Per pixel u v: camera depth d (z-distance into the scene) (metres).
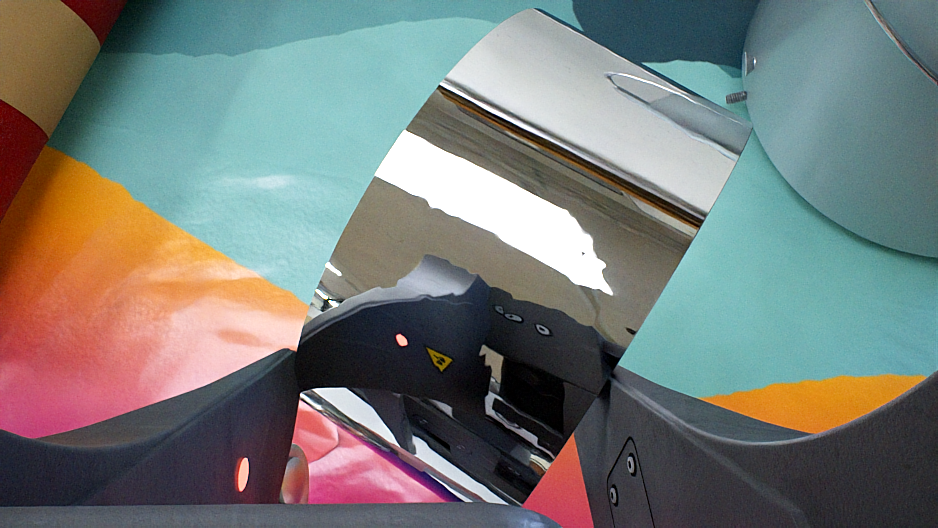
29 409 0.370
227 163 0.412
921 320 0.383
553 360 0.121
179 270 0.393
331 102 0.424
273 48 0.435
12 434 0.056
